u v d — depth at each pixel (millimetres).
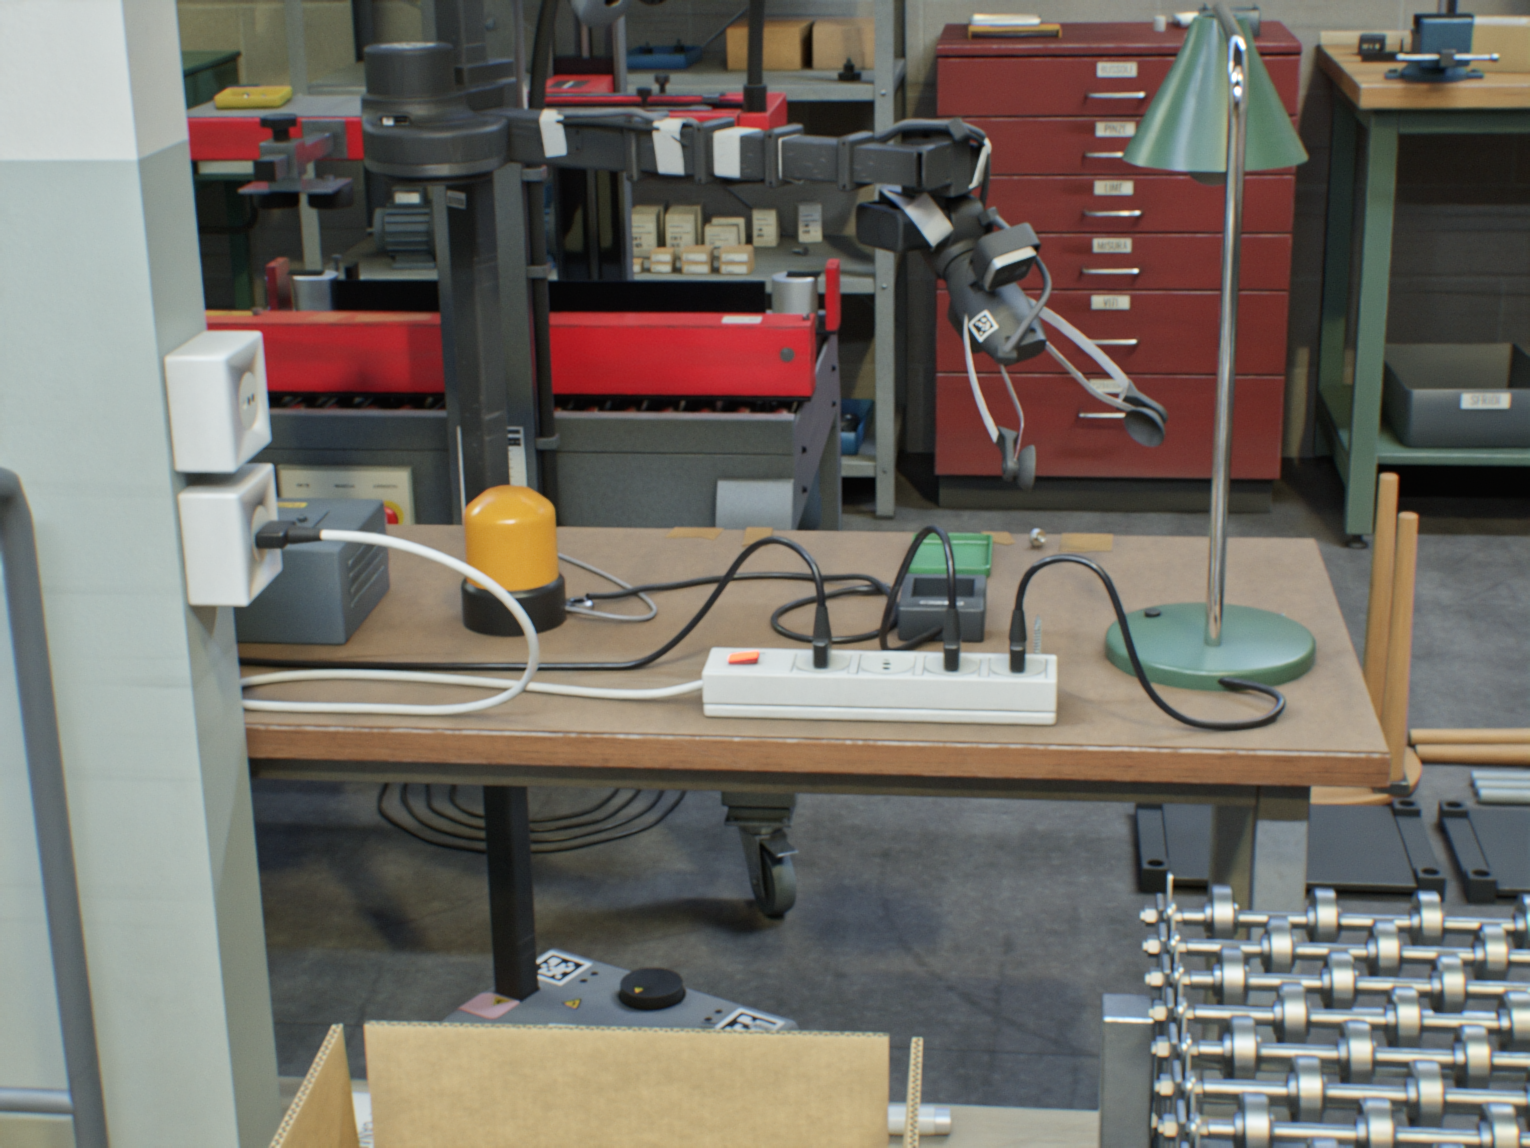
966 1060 2782
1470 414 4575
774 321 3083
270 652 1976
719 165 2111
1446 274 5066
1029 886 3218
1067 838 3362
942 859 3304
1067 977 2971
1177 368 4711
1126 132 4574
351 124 3159
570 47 3591
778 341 3064
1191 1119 1358
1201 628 1913
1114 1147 1587
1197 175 1961
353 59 5184
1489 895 3138
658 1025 2553
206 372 1641
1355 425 4515
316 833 3427
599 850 3353
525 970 2608
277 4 5164
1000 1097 2703
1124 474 4792
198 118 3186
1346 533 4586
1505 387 4947
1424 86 4255
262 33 5188
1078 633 1983
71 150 1594
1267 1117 1364
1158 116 1937
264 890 3251
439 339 3115
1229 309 1787
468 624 2020
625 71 3588
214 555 1685
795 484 3034
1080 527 4763
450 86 2221
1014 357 2035
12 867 1775
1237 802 1809
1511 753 3565
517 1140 1724
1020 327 2035
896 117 5069
